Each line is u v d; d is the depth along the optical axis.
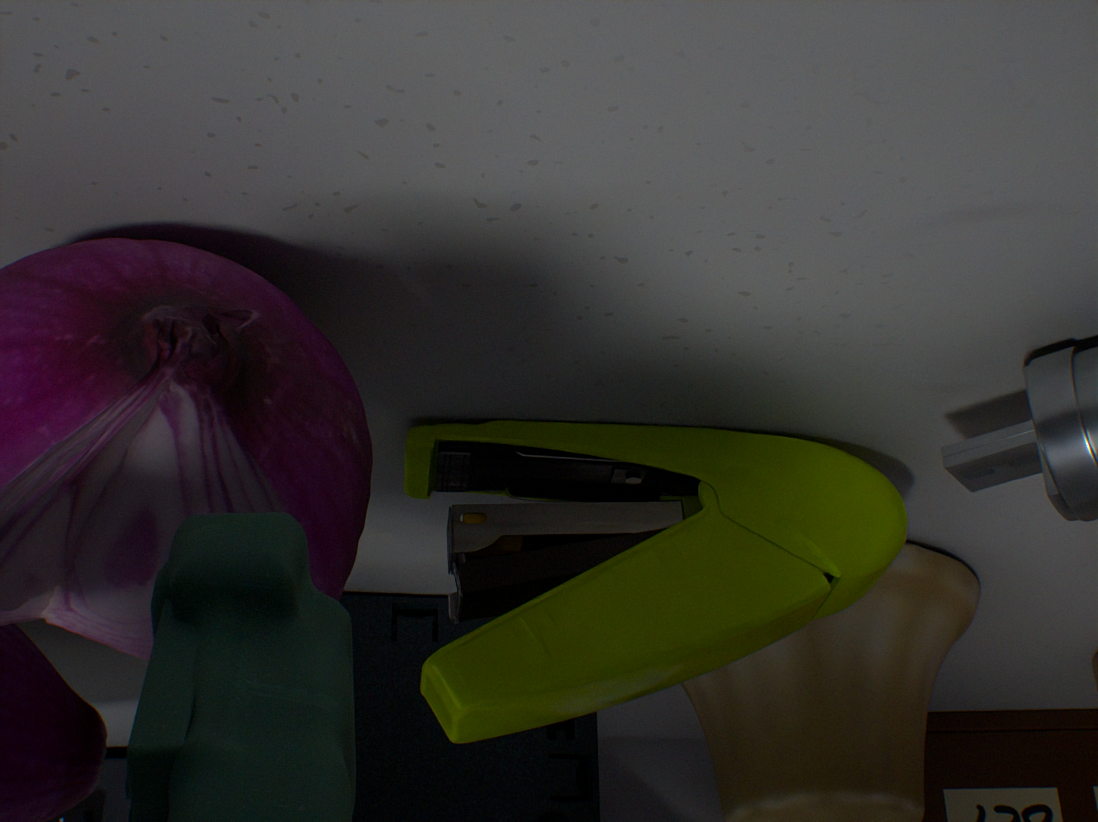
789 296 0.247
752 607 0.270
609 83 0.202
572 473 0.292
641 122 0.209
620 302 0.248
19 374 0.192
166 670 0.160
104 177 0.218
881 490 0.282
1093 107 0.207
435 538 0.329
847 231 0.232
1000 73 0.201
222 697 0.157
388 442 0.290
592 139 0.212
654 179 0.220
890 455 0.297
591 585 0.268
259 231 0.230
